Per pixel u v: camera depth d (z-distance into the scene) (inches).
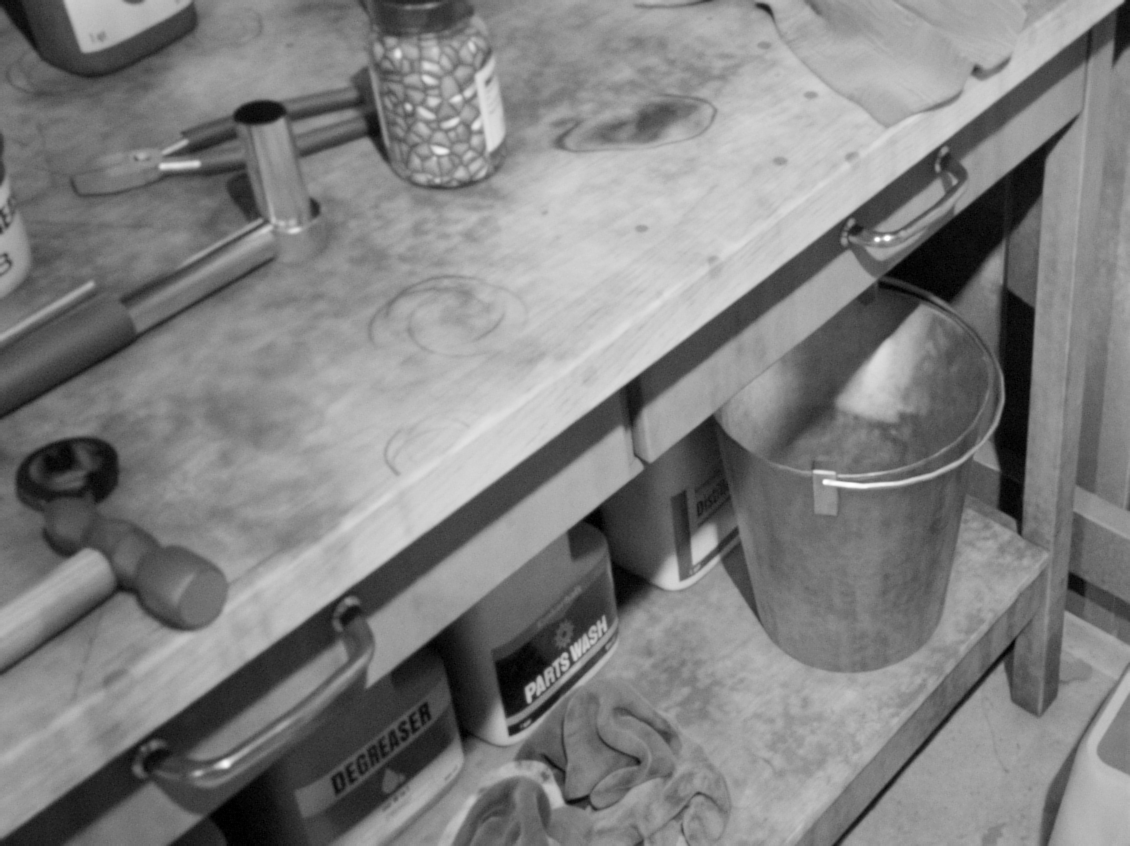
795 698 68.47
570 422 40.39
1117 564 79.35
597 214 44.20
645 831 60.66
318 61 49.21
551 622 65.05
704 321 43.39
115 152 45.37
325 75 48.68
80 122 46.33
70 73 48.08
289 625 35.34
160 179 44.57
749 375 49.87
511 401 38.63
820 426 72.68
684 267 42.62
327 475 36.66
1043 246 66.73
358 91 47.24
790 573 65.94
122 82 47.89
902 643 69.19
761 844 63.26
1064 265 66.54
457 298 41.38
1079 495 80.07
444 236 43.24
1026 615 76.25
